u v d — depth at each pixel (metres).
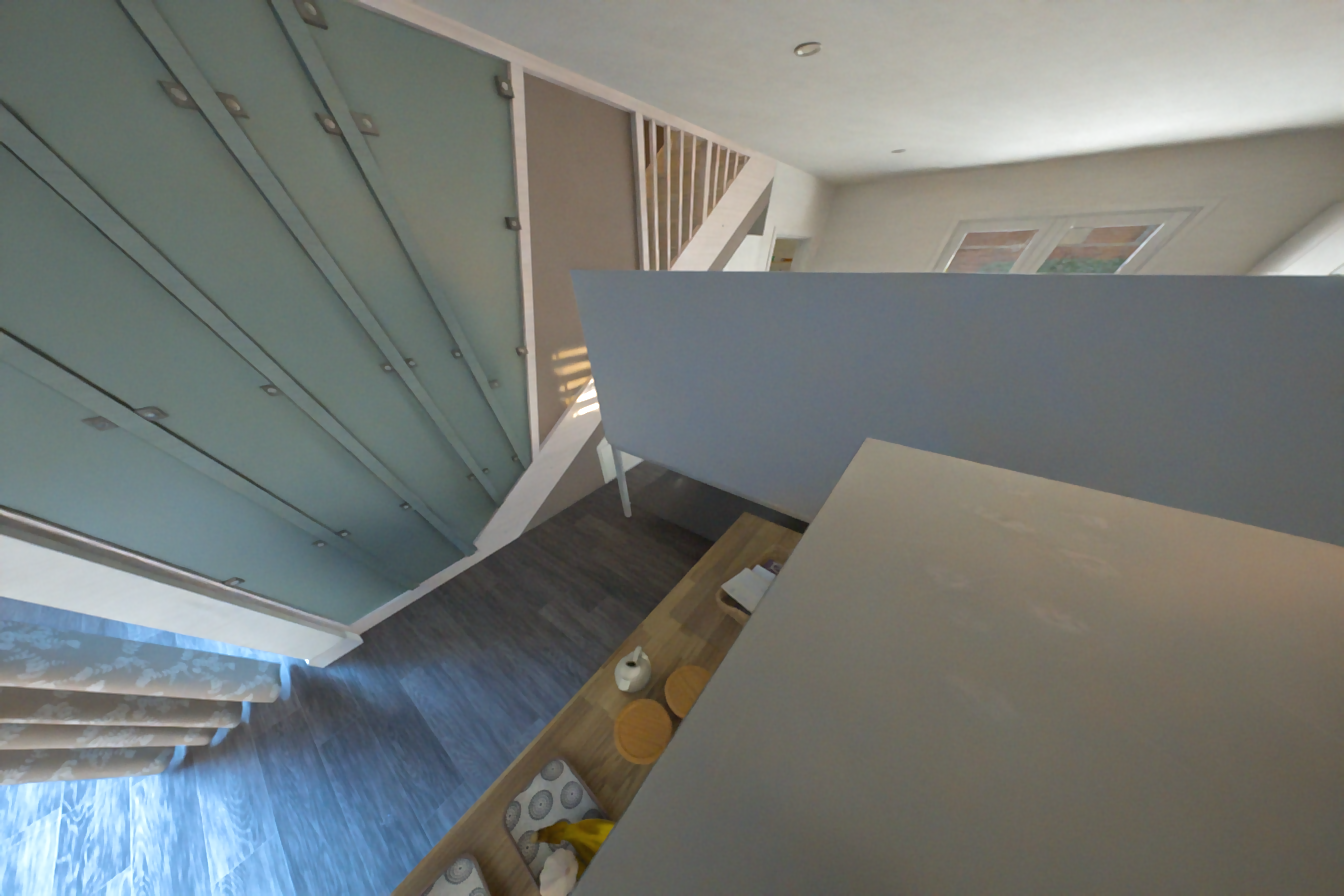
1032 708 0.134
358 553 1.405
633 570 1.909
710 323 0.906
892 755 0.122
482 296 1.287
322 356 1.026
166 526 0.955
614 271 0.978
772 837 0.105
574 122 1.244
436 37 0.885
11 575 0.764
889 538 0.215
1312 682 0.140
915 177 2.822
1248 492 0.538
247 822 1.071
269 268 0.865
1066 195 2.464
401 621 1.661
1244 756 0.120
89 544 0.857
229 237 0.797
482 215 1.158
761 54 1.059
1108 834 0.105
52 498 0.791
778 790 0.115
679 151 1.643
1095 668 0.146
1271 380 0.458
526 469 1.906
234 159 0.752
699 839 0.105
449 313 1.218
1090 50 1.071
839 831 0.106
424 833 1.045
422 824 1.062
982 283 0.557
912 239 3.080
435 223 1.073
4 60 0.552
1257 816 0.108
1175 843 0.103
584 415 2.052
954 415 0.710
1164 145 2.084
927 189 2.828
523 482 1.939
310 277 0.927
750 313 0.823
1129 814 0.108
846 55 1.073
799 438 0.985
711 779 0.117
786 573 0.193
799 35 0.971
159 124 0.671
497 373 1.493
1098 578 0.186
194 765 1.196
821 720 0.132
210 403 0.903
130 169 0.672
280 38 0.723
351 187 0.903
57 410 0.741
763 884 0.098
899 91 1.320
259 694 1.299
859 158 2.244
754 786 0.116
